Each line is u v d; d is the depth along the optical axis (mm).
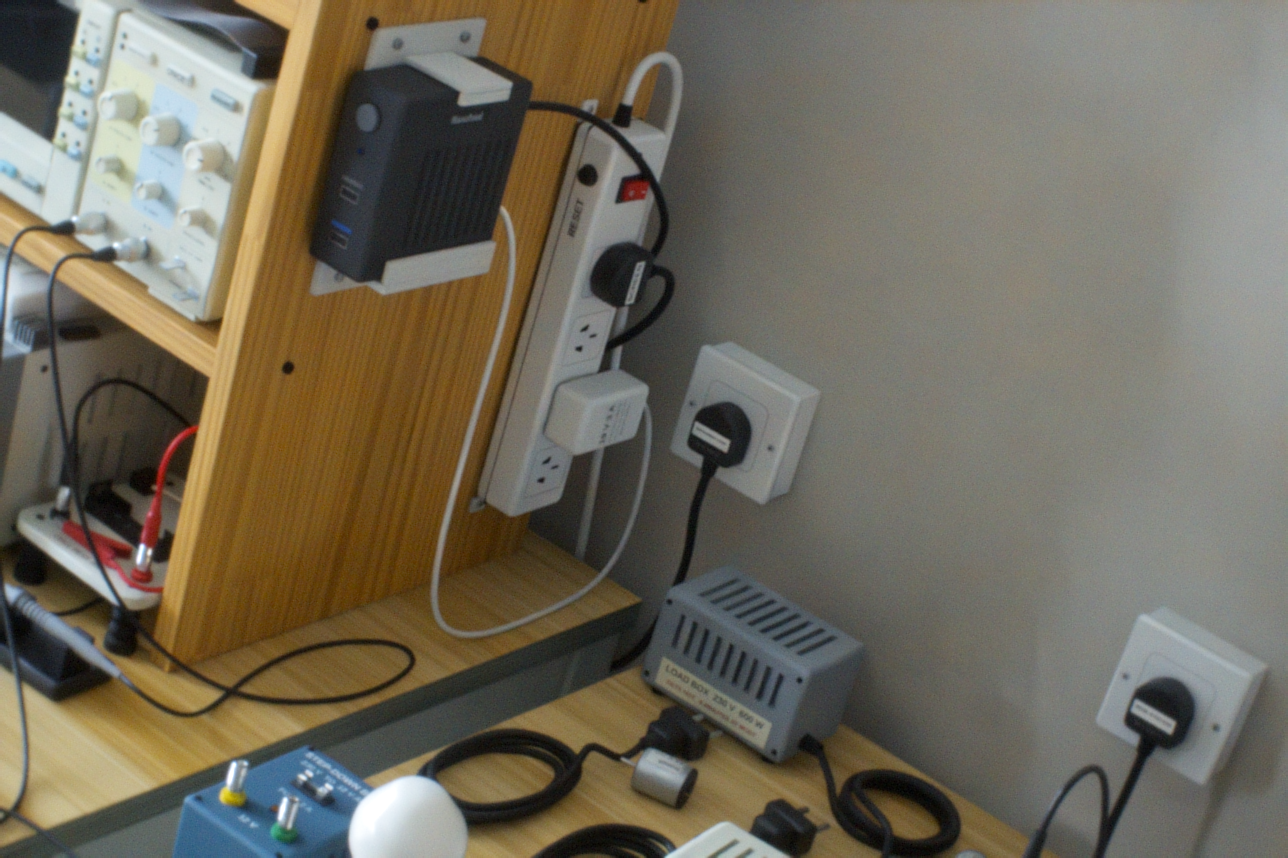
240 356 1546
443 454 1766
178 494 1748
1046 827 1290
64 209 1624
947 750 1797
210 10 1631
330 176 1516
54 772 1506
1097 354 1675
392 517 1752
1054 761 1748
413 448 1734
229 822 1410
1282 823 1655
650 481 1906
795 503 1835
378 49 1505
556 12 1633
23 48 1639
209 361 1562
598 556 1947
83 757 1527
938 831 1693
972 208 1710
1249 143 1587
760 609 1763
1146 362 1656
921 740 1808
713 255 1837
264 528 1644
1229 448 1632
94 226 1593
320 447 1652
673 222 1852
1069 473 1703
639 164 1706
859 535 1808
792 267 1801
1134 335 1657
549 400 1767
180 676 1635
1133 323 1656
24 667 1575
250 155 1528
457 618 1795
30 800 1475
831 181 1770
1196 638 1647
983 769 1783
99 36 1578
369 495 1719
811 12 1754
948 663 1784
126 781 1518
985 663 1767
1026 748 1759
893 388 1771
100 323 1690
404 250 1537
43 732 1538
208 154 1522
